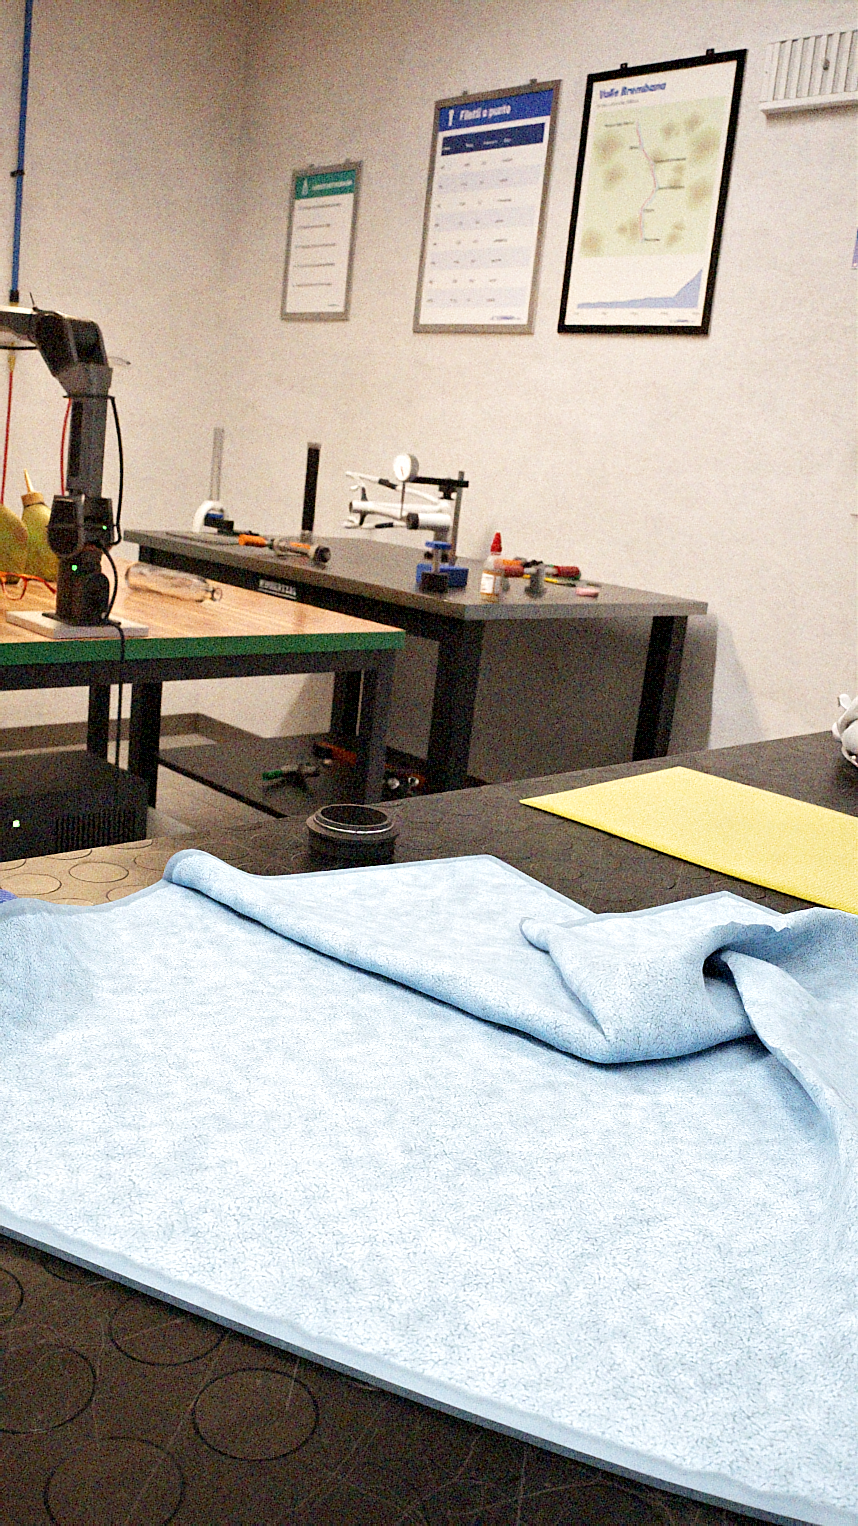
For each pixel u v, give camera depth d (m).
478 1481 0.221
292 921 0.451
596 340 3.082
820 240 2.627
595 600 2.618
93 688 2.894
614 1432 0.233
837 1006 0.444
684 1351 0.258
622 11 2.930
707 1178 0.326
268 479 4.091
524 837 0.620
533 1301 0.270
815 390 2.671
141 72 3.759
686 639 2.972
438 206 3.418
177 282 4.030
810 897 0.569
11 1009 0.360
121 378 3.976
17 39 3.472
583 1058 0.384
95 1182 0.295
